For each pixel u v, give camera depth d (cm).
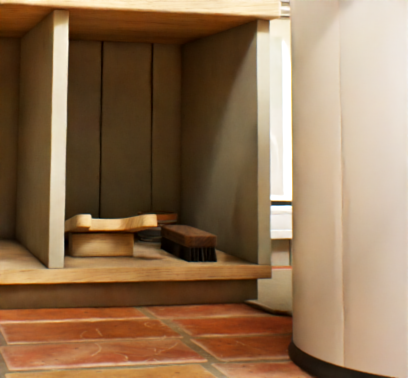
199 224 155.2
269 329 113.0
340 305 88.3
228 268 127.9
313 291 92.1
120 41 166.0
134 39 162.4
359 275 86.9
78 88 164.3
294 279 97.5
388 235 85.4
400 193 85.2
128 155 165.1
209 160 151.4
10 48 162.2
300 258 95.3
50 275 122.0
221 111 146.6
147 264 127.9
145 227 130.5
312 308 92.1
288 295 134.6
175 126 167.8
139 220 130.0
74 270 122.8
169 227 142.8
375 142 87.1
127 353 98.9
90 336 107.5
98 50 165.9
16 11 128.9
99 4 125.8
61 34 126.1
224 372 92.0
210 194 150.2
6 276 120.7
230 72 143.3
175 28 145.6
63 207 123.5
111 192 163.6
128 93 166.4
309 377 90.3
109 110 165.2
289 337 108.4
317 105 93.3
